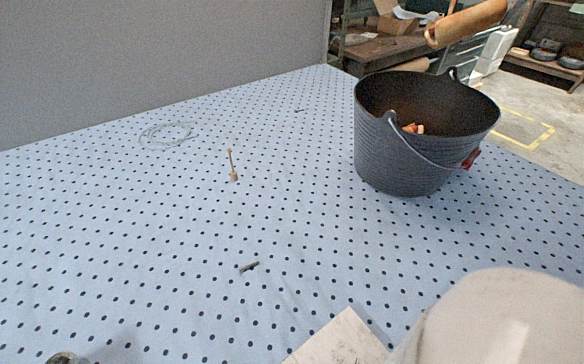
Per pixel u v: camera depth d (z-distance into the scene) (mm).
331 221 653
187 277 545
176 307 503
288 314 498
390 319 494
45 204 676
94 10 765
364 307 509
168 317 490
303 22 1184
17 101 780
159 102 1018
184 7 889
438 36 496
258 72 1195
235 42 1057
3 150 826
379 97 783
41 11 706
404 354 134
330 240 614
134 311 497
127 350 452
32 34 721
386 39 1649
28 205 673
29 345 455
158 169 777
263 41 1124
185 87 1043
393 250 598
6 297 511
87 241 602
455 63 2231
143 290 525
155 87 979
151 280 540
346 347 450
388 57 1590
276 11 1083
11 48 713
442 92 749
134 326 479
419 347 136
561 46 3414
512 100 2954
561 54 3292
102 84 878
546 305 126
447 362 119
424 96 778
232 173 732
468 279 167
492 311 130
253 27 1065
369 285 540
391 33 1726
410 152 573
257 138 896
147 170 773
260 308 504
